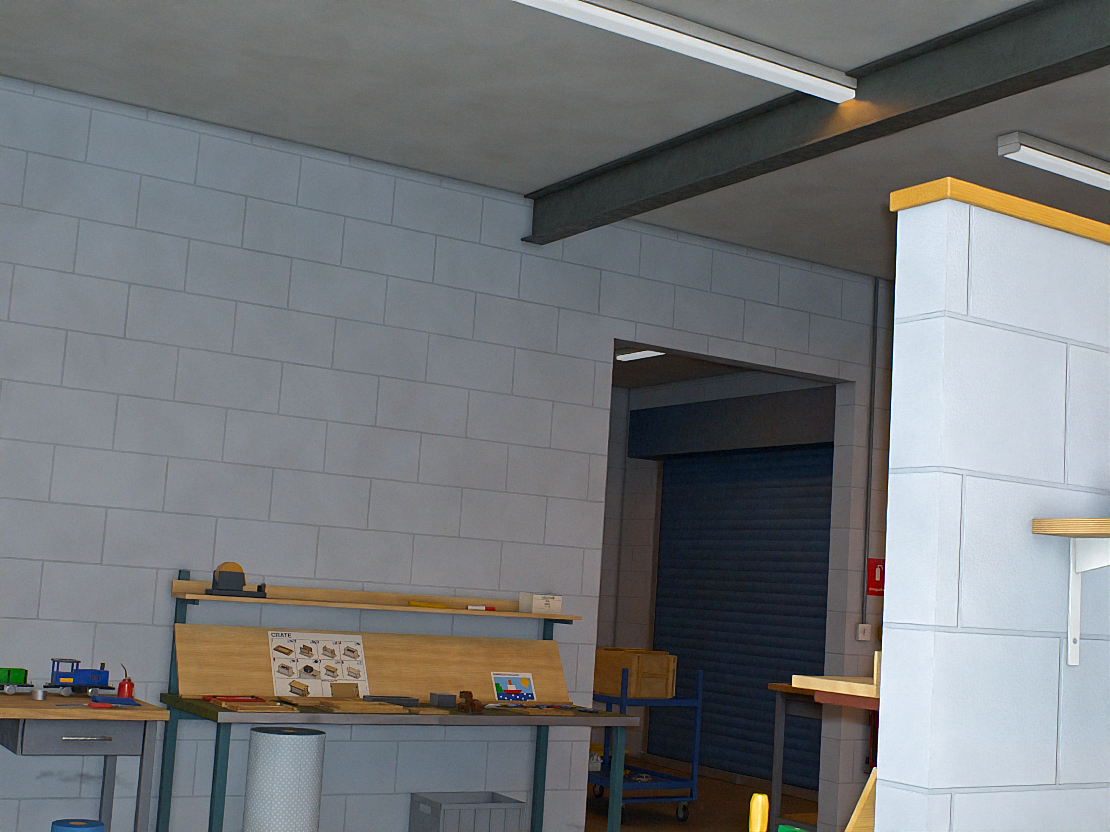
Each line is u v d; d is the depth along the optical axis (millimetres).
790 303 7552
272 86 5422
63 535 5490
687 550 11700
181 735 5681
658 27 4484
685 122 5533
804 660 10367
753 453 11088
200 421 5811
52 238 5543
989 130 5382
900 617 2049
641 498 12429
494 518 6511
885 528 7810
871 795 2119
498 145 5978
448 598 6319
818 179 6156
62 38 5045
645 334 7033
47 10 4791
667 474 12055
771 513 10859
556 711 5964
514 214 6677
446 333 6443
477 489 6474
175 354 5774
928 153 5704
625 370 11770
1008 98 5034
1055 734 2114
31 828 5351
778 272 7522
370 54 5026
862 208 6556
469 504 6447
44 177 5542
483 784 6388
